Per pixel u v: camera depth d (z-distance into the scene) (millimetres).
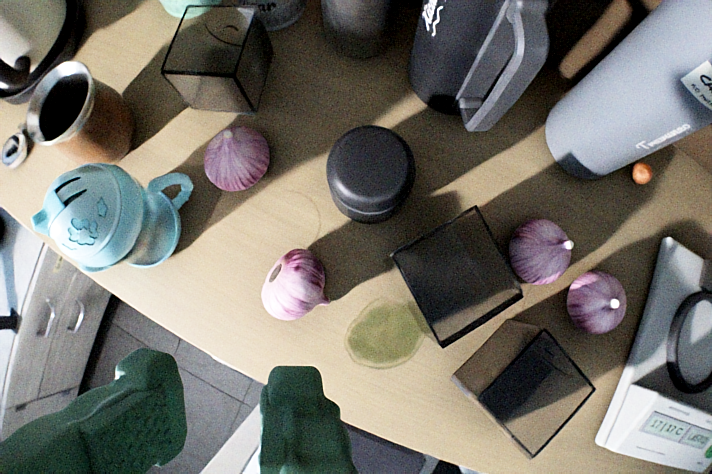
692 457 266
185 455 1120
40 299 784
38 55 327
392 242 341
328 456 72
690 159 361
